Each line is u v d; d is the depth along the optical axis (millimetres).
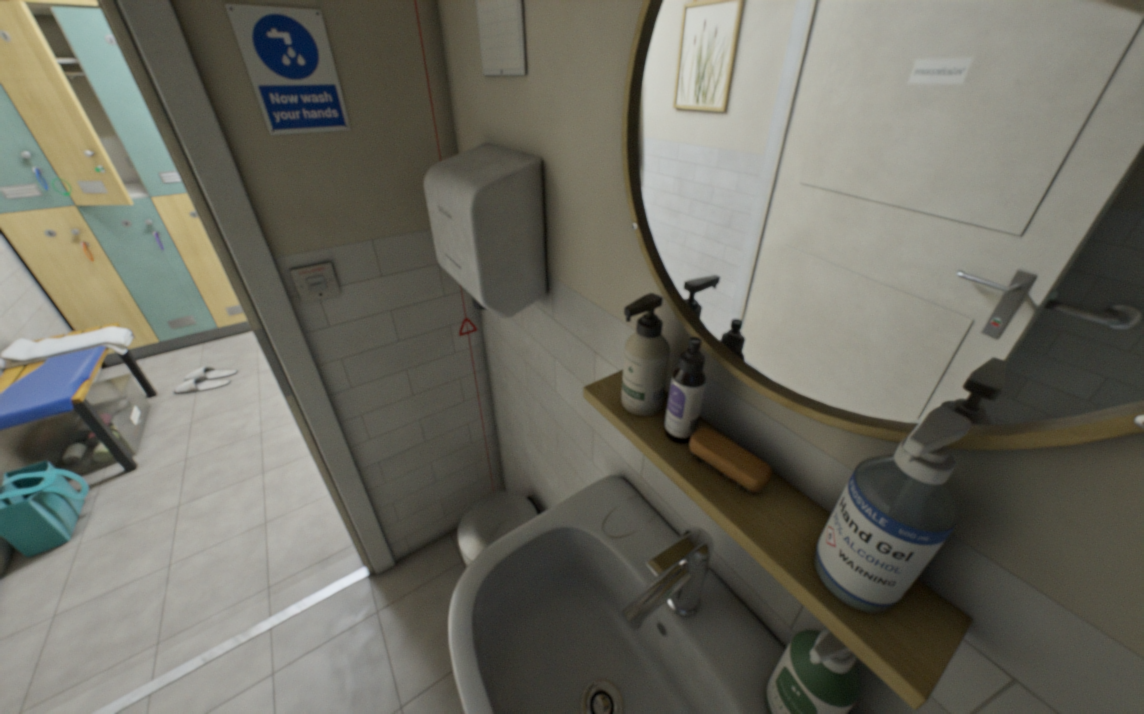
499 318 1168
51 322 2264
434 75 956
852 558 356
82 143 2049
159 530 1659
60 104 1961
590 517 753
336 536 1633
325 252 984
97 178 2134
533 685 655
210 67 753
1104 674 306
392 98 929
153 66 706
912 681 332
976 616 367
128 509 1740
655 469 729
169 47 707
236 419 2194
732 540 612
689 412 515
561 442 1056
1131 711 300
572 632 717
